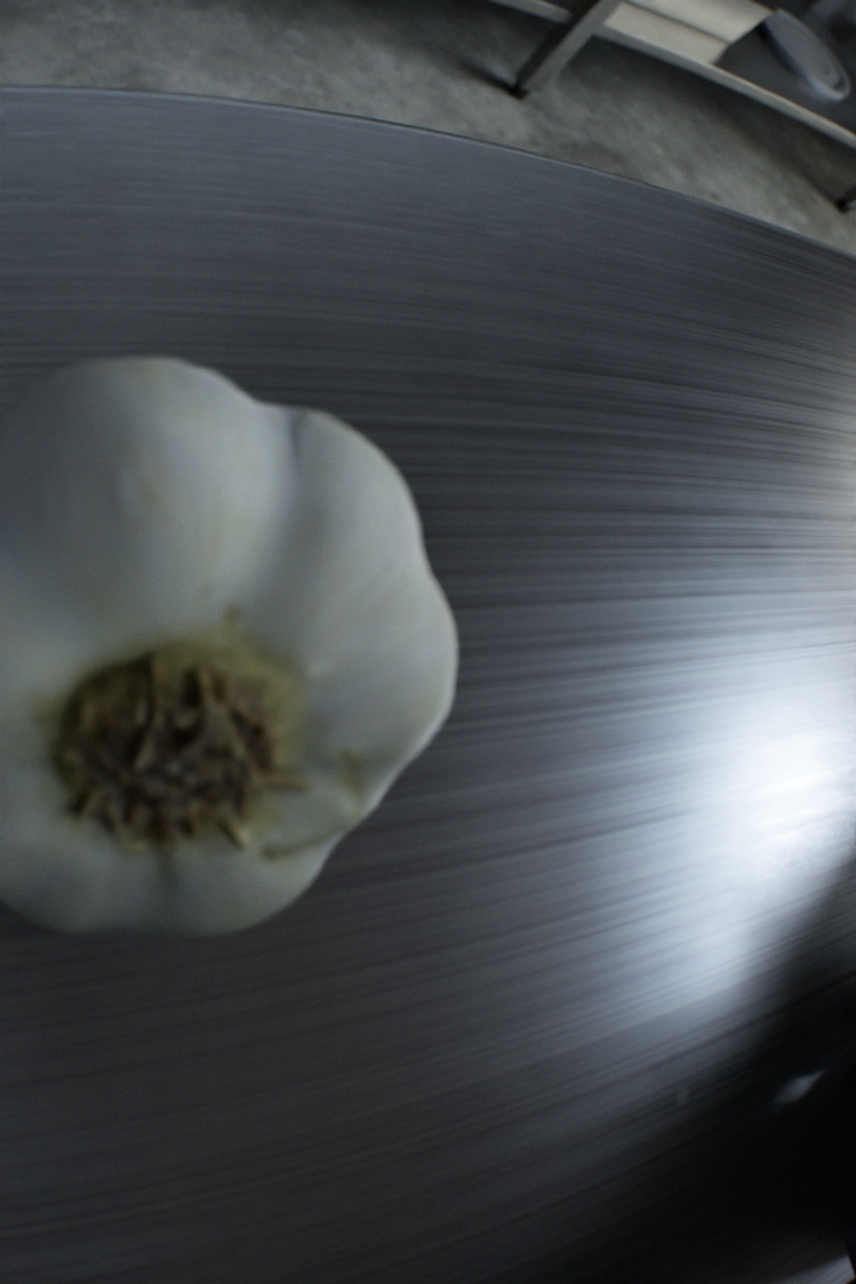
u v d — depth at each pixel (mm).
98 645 64
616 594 128
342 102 1272
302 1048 98
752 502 144
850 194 1792
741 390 150
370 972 102
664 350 144
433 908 107
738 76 1407
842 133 1557
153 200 112
